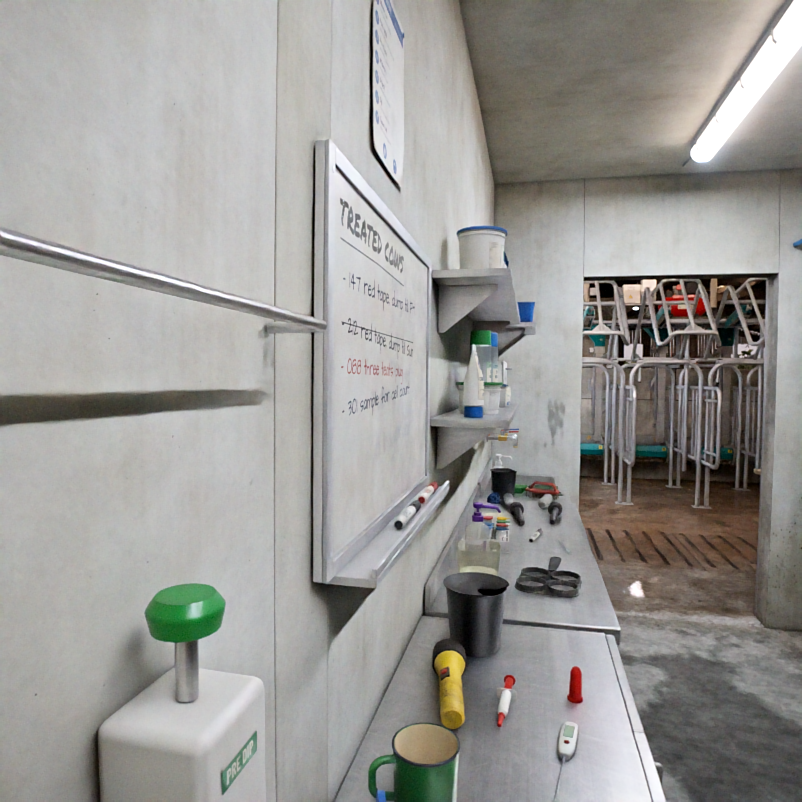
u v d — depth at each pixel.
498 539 1.862
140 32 0.348
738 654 2.978
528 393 3.570
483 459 3.064
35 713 0.281
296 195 0.591
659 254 3.370
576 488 3.523
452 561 1.732
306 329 0.517
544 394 3.549
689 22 1.900
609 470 8.615
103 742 0.313
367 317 0.801
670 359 7.119
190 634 0.324
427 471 1.266
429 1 1.307
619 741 0.856
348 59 0.745
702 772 2.055
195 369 0.419
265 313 0.389
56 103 0.288
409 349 1.081
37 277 0.280
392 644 1.055
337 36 0.701
